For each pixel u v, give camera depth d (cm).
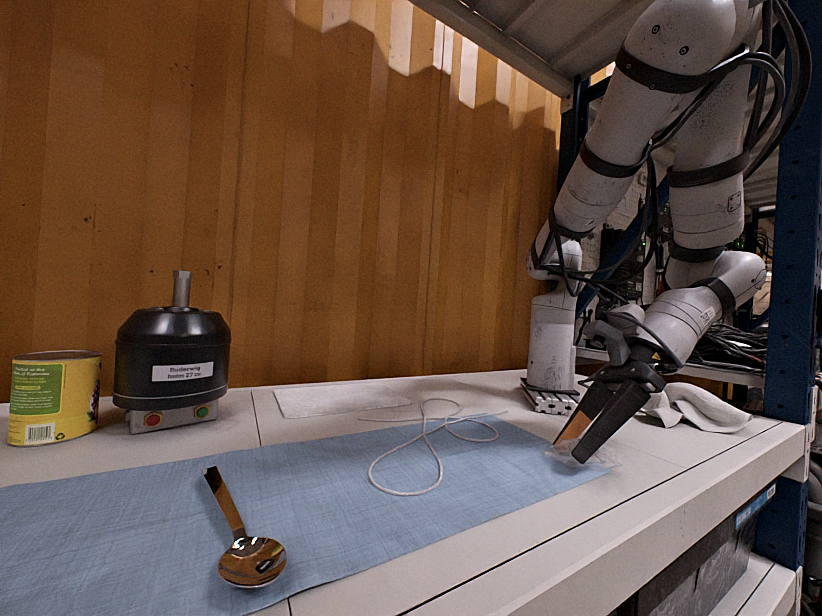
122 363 40.0
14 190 56.0
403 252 96.8
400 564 22.9
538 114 124.2
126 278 64.1
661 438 51.5
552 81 106.1
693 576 46.4
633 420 60.0
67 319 58.2
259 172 74.0
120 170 62.5
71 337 58.5
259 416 49.7
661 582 36.7
